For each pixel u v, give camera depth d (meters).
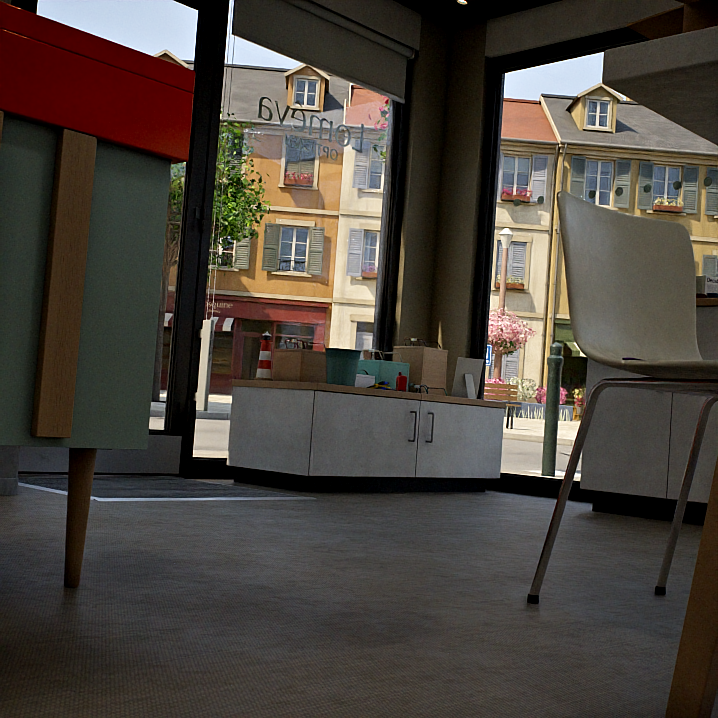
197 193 4.608
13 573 1.863
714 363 1.677
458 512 3.847
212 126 4.656
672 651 1.599
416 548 2.662
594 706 1.242
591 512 4.325
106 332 1.716
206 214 4.639
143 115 1.736
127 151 1.740
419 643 1.524
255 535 2.689
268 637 1.490
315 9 5.029
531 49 5.443
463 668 1.387
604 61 1.161
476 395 5.258
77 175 1.651
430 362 5.143
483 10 5.493
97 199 1.701
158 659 1.316
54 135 1.643
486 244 5.549
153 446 4.459
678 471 4.080
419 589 2.014
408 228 5.550
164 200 1.795
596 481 4.326
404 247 5.537
